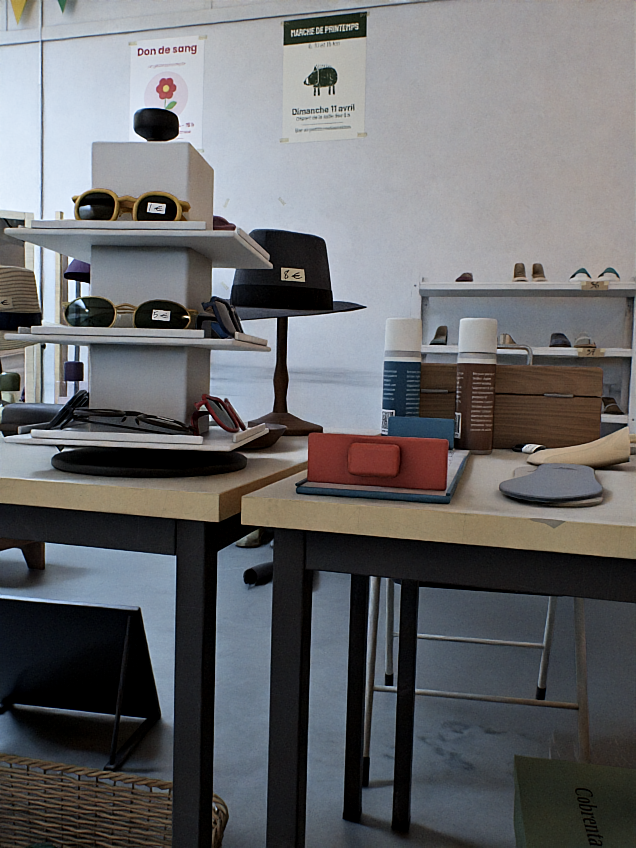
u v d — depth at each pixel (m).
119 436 0.726
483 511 0.611
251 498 0.650
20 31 4.147
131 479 0.726
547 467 0.843
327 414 3.820
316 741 1.741
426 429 1.022
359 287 3.737
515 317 3.544
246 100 3.836
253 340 0.814
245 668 2.151
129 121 4.016
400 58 3.615
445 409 1.149
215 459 0.805
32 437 0.736
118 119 4.035
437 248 3.622
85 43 4.060
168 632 2.423
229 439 0.777
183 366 0.777
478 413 1.035
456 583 0.629
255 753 1.679
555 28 3.421
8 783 1.274
